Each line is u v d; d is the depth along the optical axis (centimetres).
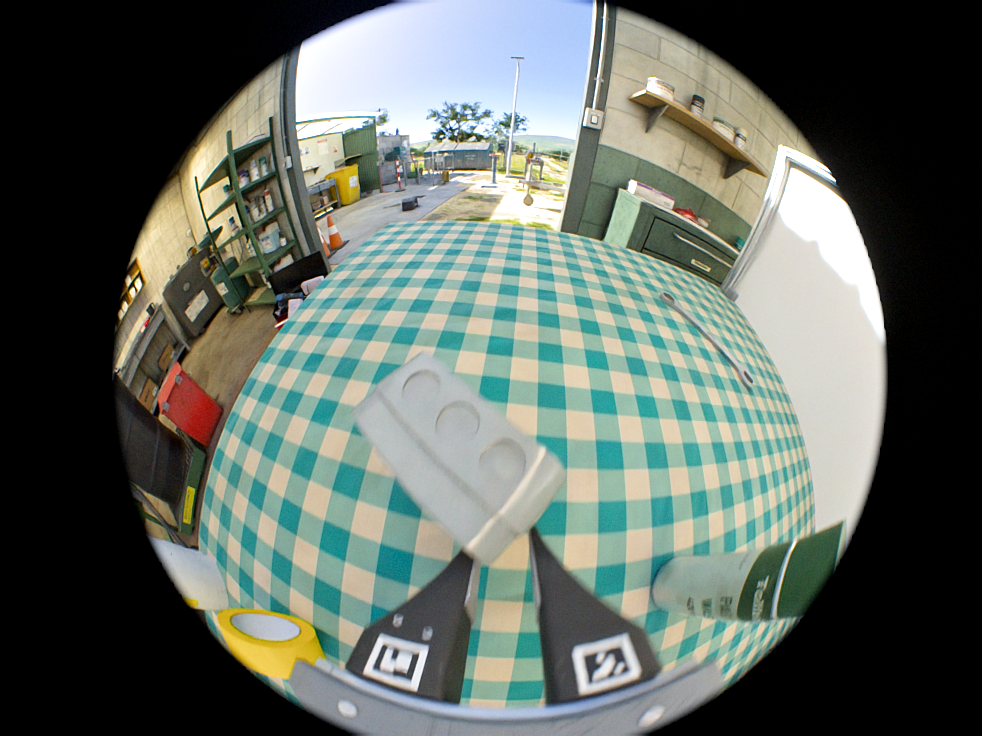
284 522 14.5
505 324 33.4
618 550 16.7
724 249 56.0
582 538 17.7
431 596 6.2
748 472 20.3
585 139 65.7
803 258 18.6
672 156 57.5
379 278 39.8
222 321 141.1
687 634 8.2
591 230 106.1
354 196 385.3
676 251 65.7
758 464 20.8
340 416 23.0
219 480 13.6
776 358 37.0
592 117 52.8
